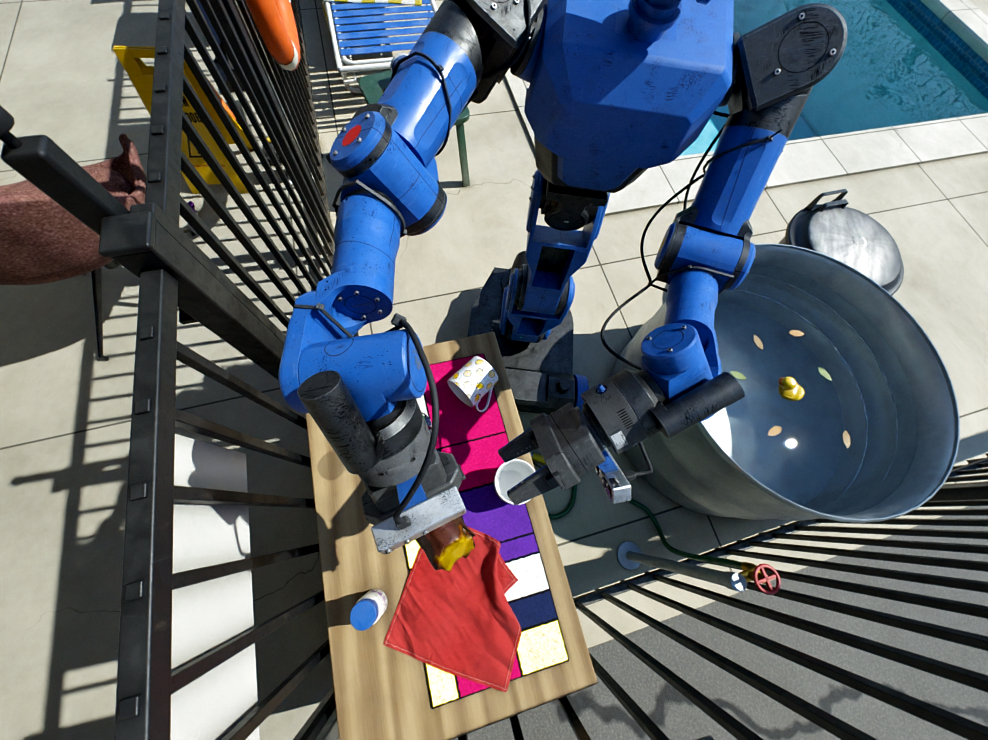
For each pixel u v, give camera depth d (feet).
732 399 1.414
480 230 6.800
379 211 1.409
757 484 3.556
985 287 7.220
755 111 1.778
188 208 2.012
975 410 6.234
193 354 1.777
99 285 5.081
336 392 0.993
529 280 3.575
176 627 1.422
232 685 1.651
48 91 7.239
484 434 2.852
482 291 5.700
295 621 4.510
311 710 4.223
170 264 1.662
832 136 8.378
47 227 3.661
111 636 4.323
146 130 7.066
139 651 1.175
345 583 2.448
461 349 3.101
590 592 4.538
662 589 4.929
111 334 5.605
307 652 4.410
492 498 2.690
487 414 2.909
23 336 5.495
